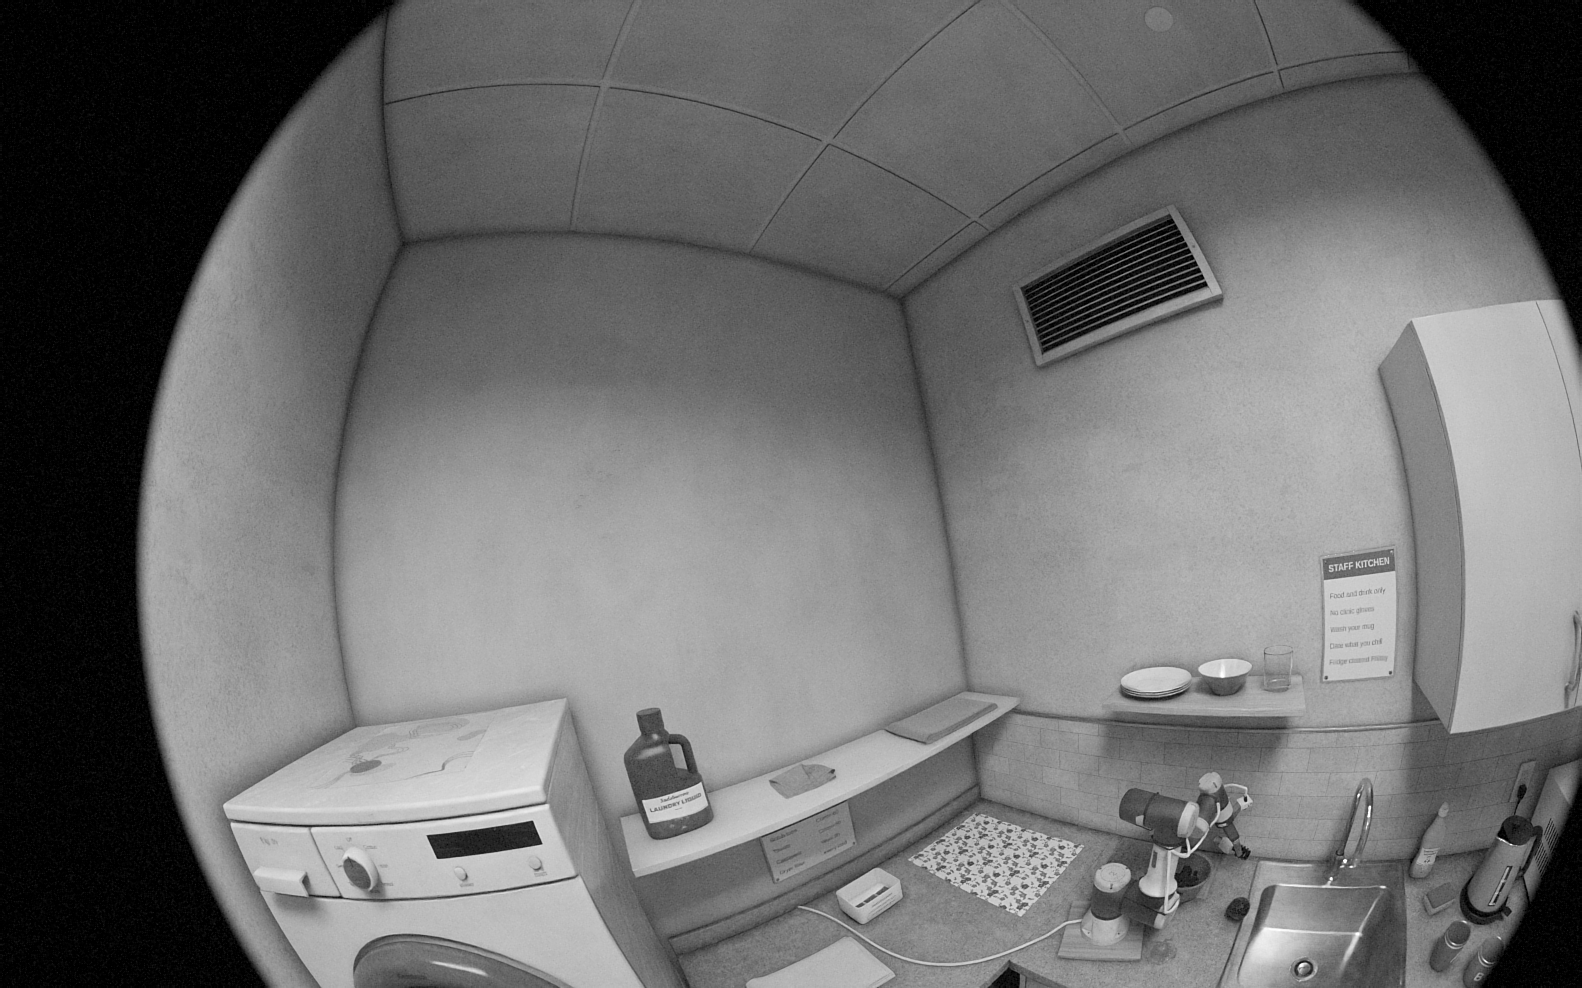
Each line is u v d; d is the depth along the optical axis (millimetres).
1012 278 1188
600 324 879
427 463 593
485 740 445
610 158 604
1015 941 759
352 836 137
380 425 494
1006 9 320
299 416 230
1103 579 1118
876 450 1427
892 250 1281
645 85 430
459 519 651
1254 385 693
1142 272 844
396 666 510
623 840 789
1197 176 603
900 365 1555
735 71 469
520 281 718
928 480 1568
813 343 1311
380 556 505
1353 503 530
